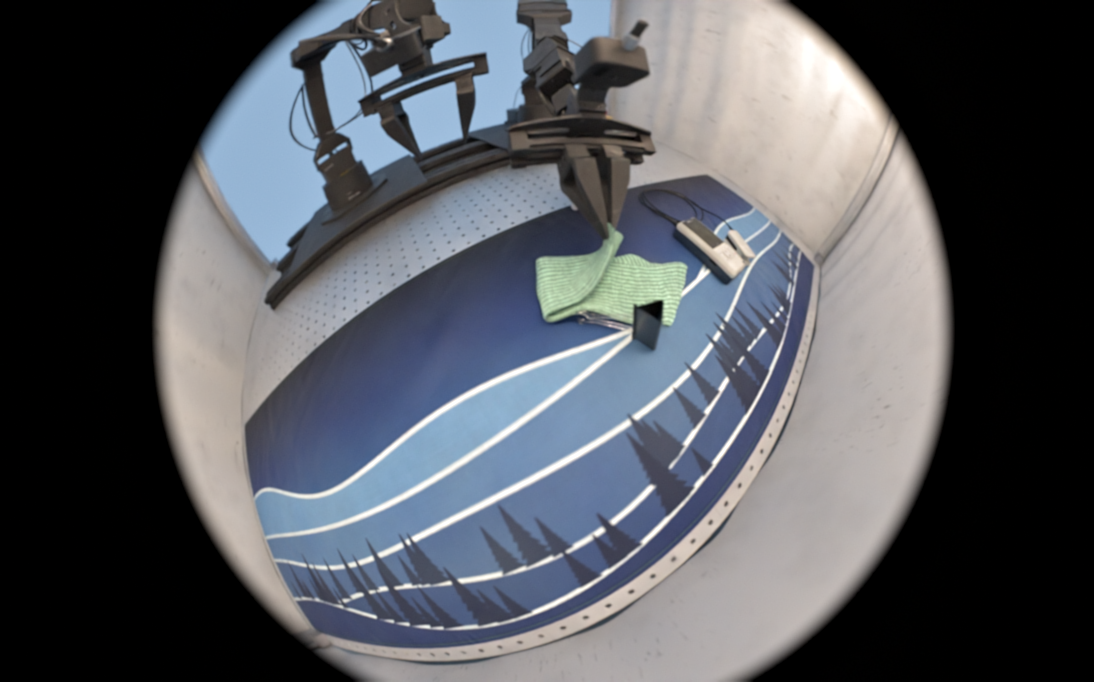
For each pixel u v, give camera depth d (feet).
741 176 1.573
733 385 0.670
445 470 0.554
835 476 0.169
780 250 1.126
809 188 0.937
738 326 0.793
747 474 0.504
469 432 0.617
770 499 0.341
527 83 1.259
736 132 1.277
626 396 0.672
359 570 0.293
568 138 0.528
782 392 0.633
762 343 0.750
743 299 0.867
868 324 0.292
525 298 0.852
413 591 0.307
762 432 0.568
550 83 0.528
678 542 0.425
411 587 0.316
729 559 0.277
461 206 1.210
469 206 1.203
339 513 0.404
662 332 0.781
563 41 0.466
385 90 0.365
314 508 0.375
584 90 0.408
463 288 0.881
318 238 0.988
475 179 1.406
